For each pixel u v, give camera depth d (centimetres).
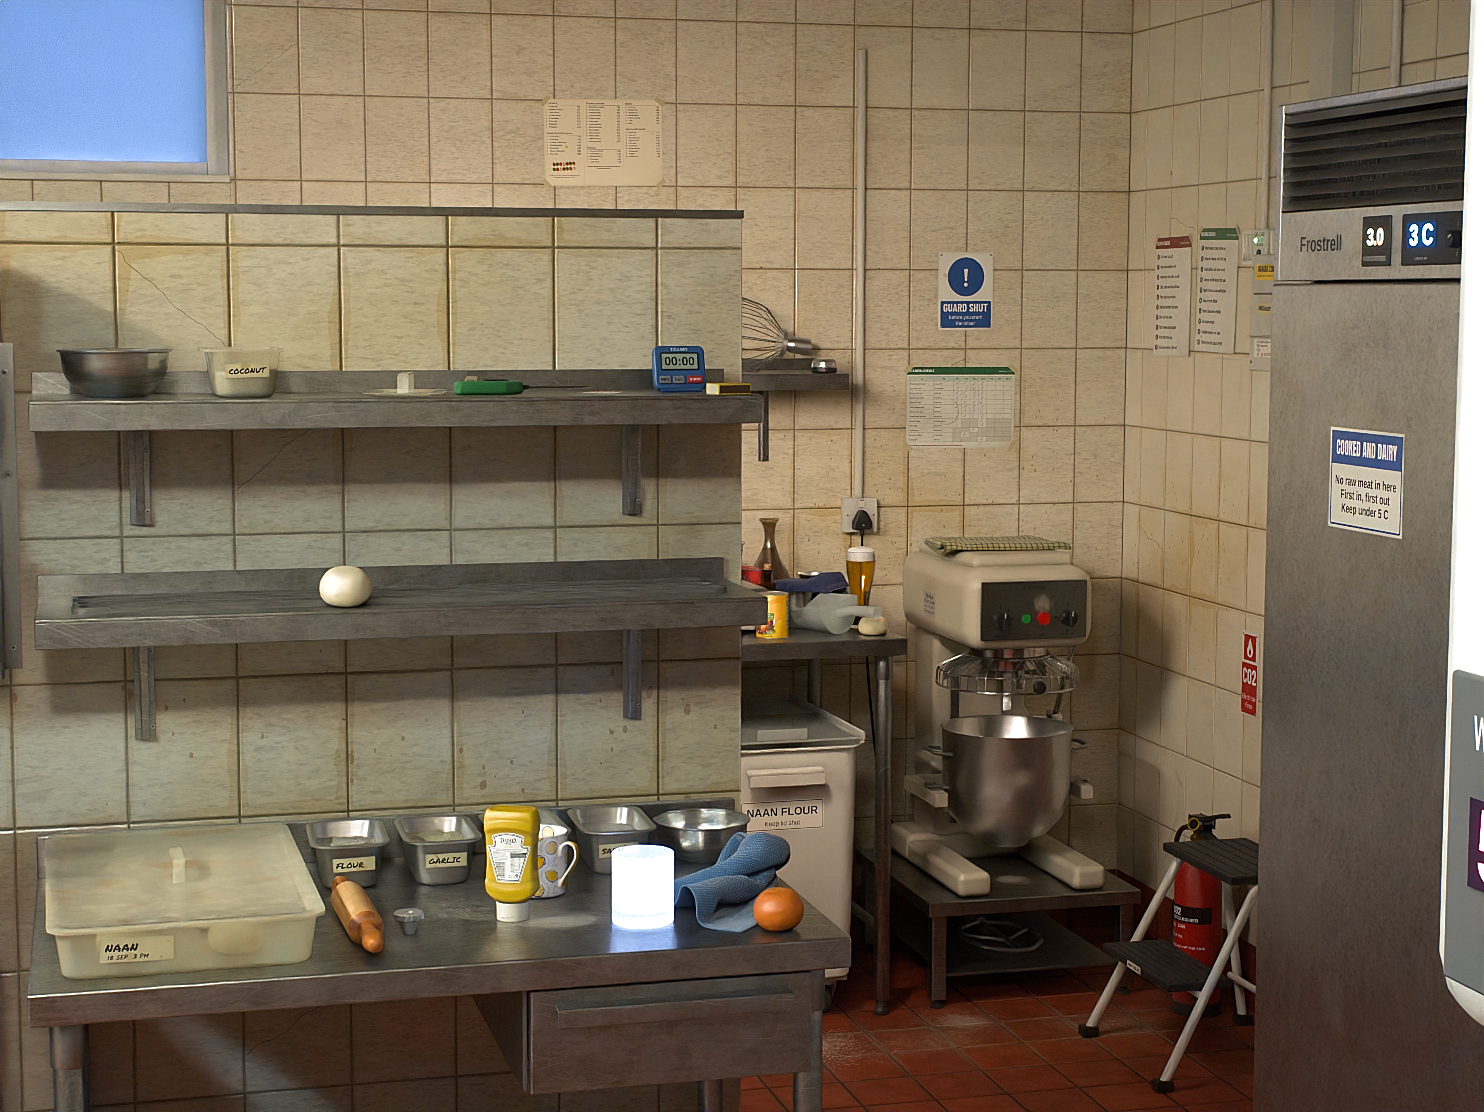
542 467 354.0
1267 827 385.2
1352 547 356.9
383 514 348.8
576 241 352.0
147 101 578.7
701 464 360.2
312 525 346.4
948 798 595.0
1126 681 644.6
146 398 321.1
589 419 332.2
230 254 339.8
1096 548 643.1
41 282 333.6
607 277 353.7
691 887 312.9
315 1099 355.0
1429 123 345.9
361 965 294.2
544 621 330.4
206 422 319.1
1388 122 345.9
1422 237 336.4
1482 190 90.7
